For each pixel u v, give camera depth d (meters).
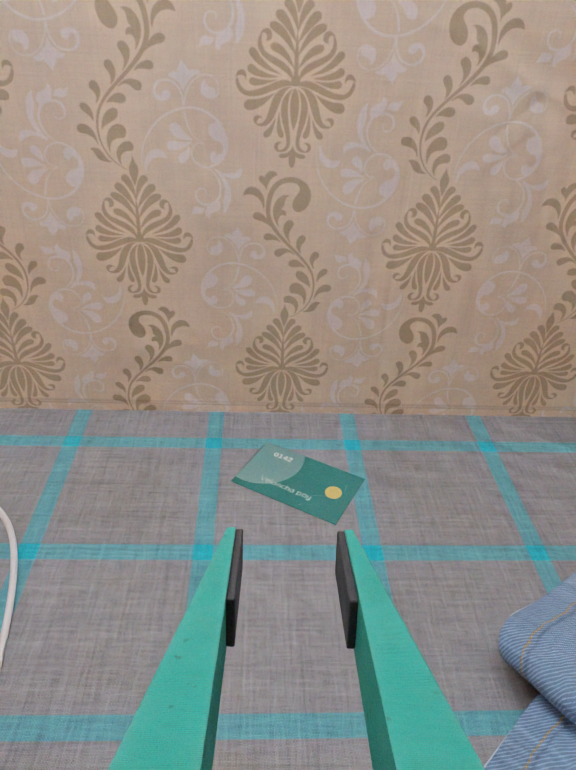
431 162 0.418
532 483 0.469
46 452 0.473
